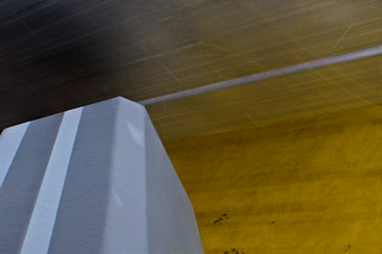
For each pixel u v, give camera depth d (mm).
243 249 522
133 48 391
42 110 487
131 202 54
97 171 59
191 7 346
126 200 54
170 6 351
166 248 56
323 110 367
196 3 342
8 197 59
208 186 624
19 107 497
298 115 379
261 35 343
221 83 385
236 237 540
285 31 334
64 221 51
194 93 400
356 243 457
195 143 703
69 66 430
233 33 350
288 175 566
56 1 383
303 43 336
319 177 540
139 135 69
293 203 533
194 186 638
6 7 406
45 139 71
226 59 368
